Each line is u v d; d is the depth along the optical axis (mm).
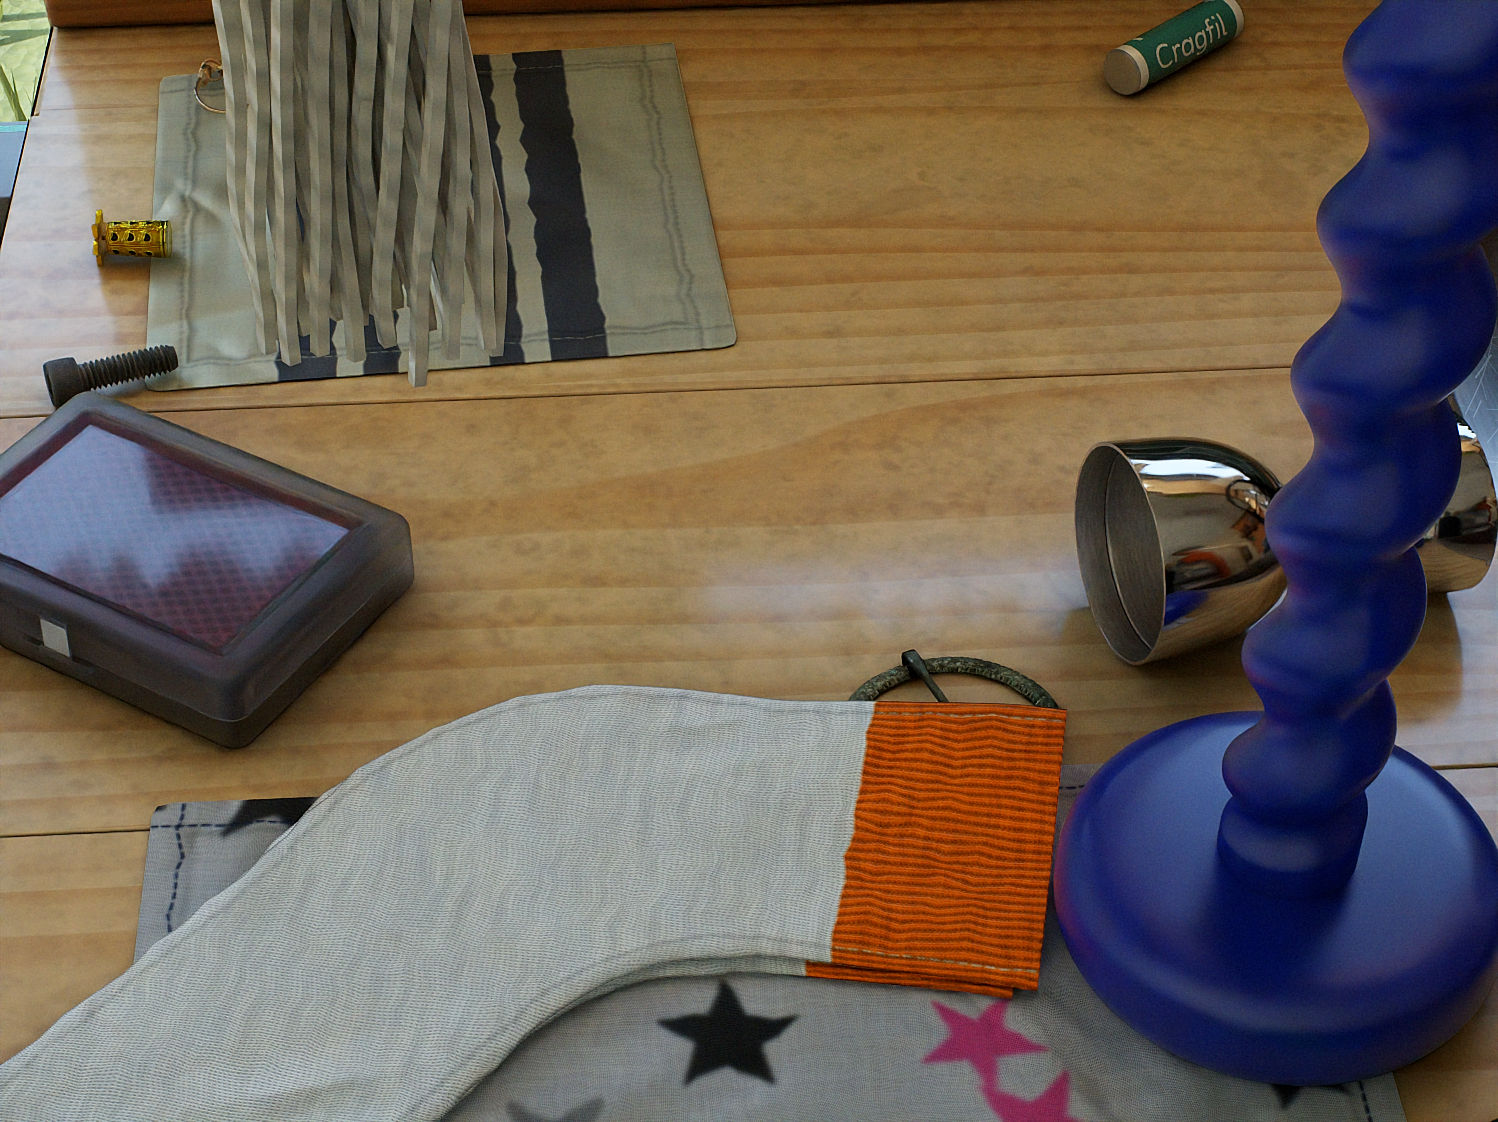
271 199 598
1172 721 639
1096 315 754
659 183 799
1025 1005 575
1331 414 487
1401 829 580
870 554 681
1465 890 568
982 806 607
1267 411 723
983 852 600
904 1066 564
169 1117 548
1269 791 547
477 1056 559
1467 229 456
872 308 756
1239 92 838
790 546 683
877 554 681
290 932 584
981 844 601
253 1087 554
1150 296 761
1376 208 459
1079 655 655
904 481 702
